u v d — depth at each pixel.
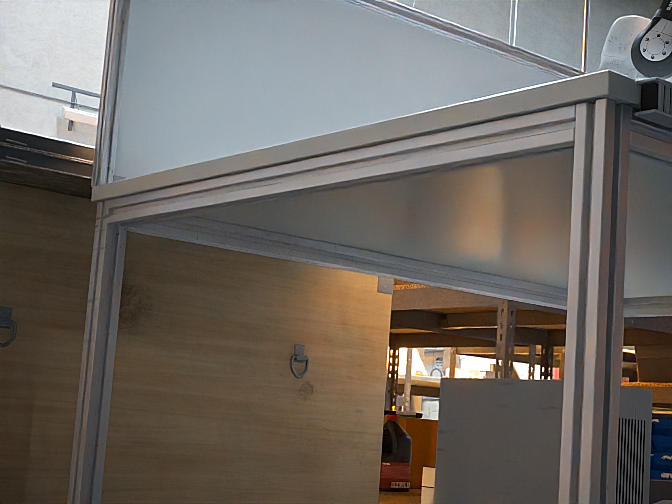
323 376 3.142
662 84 1.474
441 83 3.113
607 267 1.448
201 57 2.653
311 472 3.097
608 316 1.456
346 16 2.925
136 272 2.810
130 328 2.790
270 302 3.049
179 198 2.232
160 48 2.588
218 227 2.582
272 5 2.786
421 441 5.241
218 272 2.955
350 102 2.915
